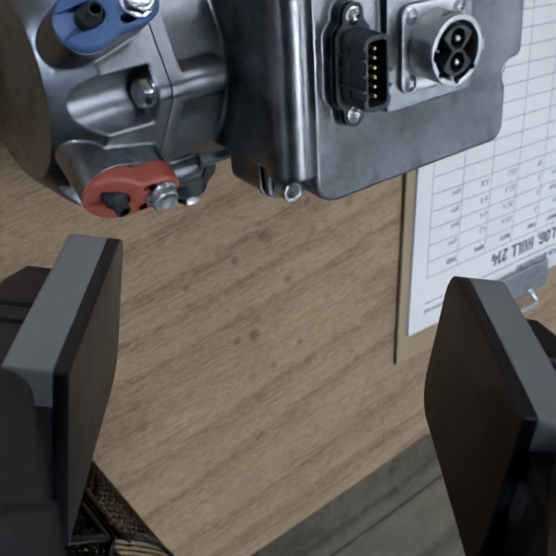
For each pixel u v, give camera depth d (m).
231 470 0.560
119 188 0.285
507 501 0.089
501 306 0.108
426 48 0.307
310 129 0.296
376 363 0.608
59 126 0.284
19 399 0.074
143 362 0.479
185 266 0.470
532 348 0.098
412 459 2.202
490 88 0.360
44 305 0.092
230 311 0.503
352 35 0.288
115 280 0.111
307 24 0.277
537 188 0.638
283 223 0.501
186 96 0.290
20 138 0.317
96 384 0.102
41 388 0.082
